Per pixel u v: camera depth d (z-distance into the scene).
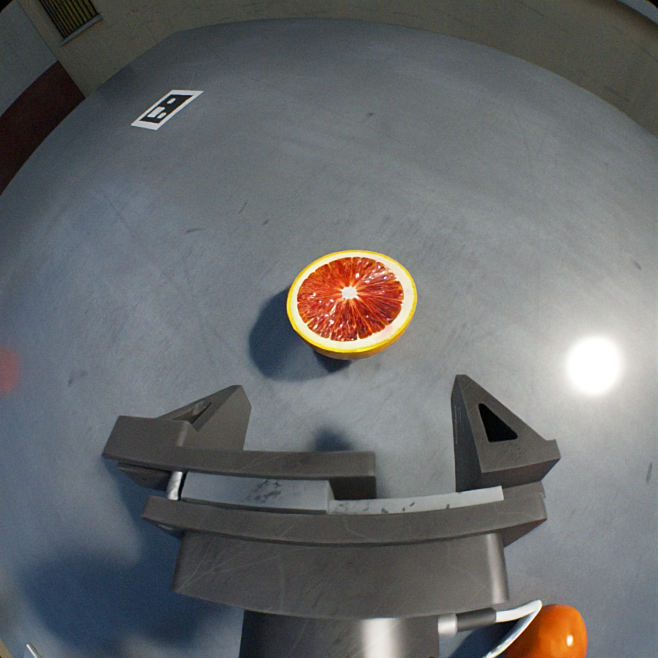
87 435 0.215
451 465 0.175
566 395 0.175
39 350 0.255
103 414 0.218
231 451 0.082
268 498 0.073
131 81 0.470
